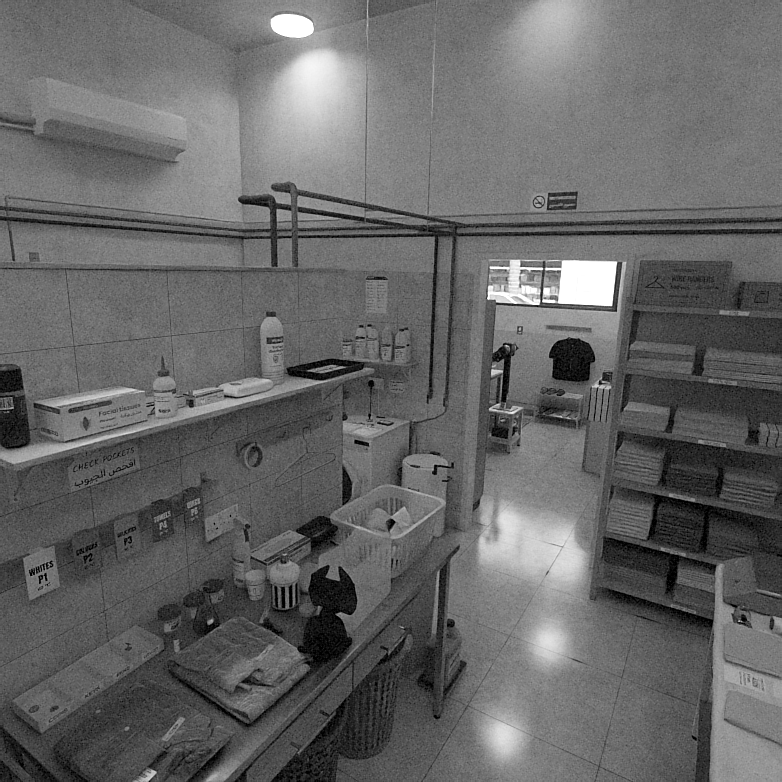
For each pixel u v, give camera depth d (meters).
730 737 1.381
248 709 1.354
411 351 4.200
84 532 1.444
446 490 4.063
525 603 3.334
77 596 1.514
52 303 1.349
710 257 3.052
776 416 3.027
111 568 1.594
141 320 1.566
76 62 3.486
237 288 1.861
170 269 1.616
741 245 2.965
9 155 3.240
